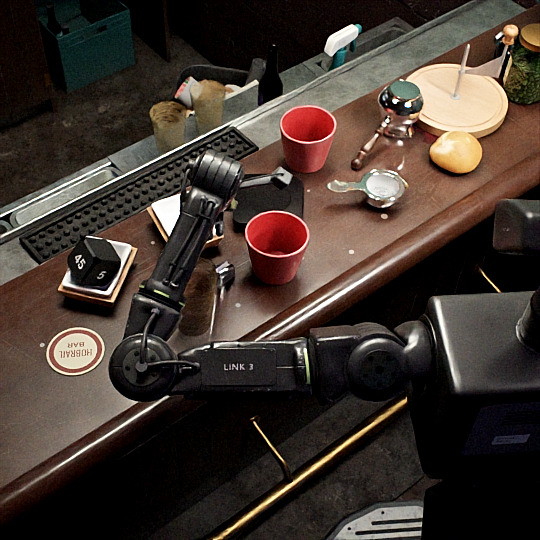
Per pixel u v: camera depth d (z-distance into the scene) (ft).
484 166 5.671
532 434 3.968
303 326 4.773
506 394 3.669
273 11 10.007
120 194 5.468
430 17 8.025
